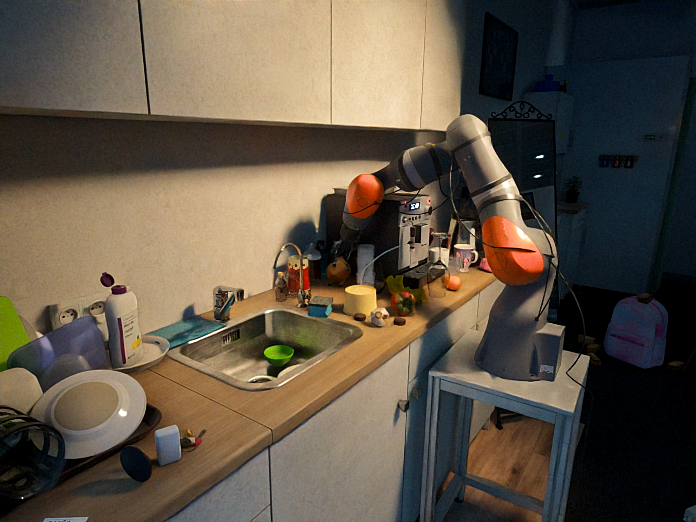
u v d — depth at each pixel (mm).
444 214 2991
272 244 1720
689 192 4867
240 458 843
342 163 1999
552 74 4202
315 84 1314
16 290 1054
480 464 2162
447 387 1430
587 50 5129
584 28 5103
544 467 2147
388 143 2285
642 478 2084
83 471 785
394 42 1617
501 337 1418
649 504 1935
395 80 1662
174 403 989
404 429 1465
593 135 4266
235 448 848
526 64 3922
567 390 1345
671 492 2002
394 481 1464
